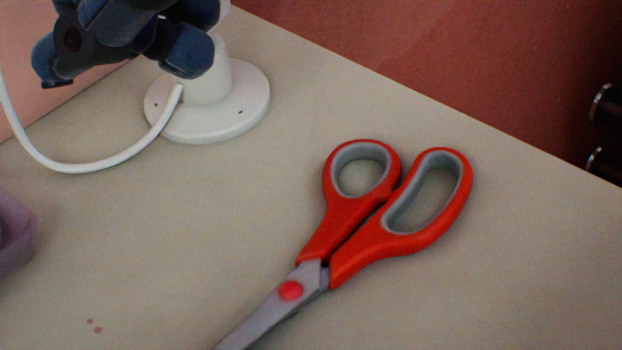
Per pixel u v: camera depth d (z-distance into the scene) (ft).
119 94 2.025
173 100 1.894
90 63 1.039
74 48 1.037
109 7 1.005
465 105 3.331
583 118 4.079
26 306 1.653
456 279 1.606
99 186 1.839
